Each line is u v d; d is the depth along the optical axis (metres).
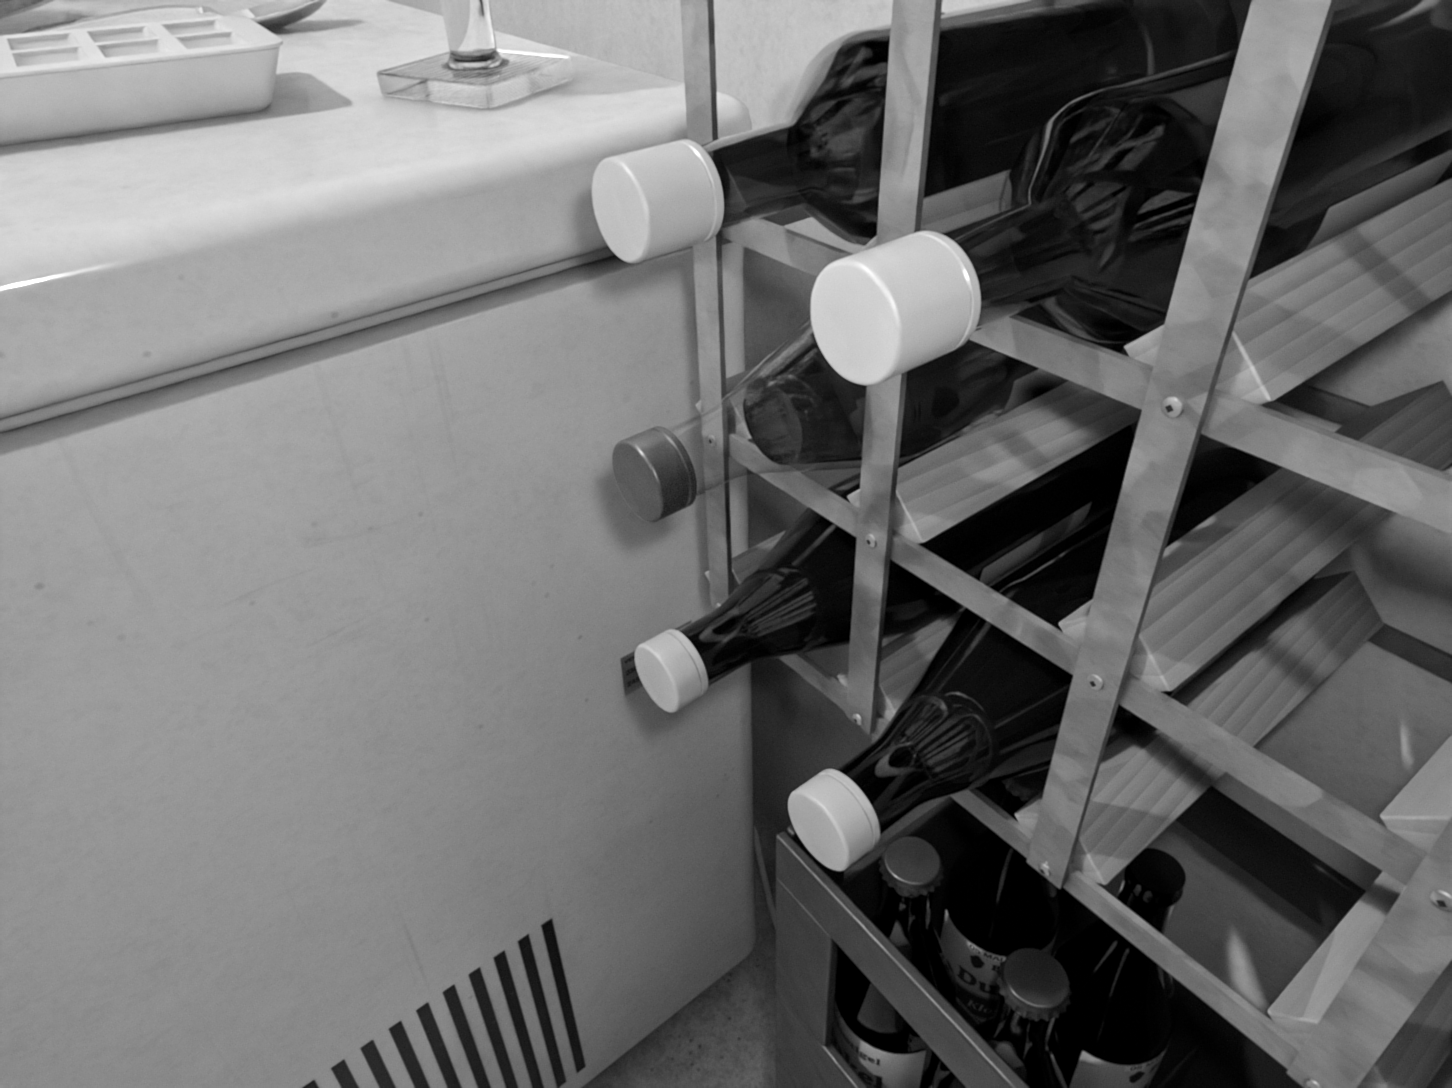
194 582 0.448
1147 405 0.271
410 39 0.667
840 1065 0.543
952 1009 0.419
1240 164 0.228
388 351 0.455
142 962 0.527
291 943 0.588
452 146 0.454
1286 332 0.260
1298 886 0.484
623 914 0.809
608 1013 0.867
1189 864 0.663
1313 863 0.473
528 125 0.481
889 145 0.306
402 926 0.644
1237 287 0.239
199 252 0.388
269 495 0.451
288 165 0.434
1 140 0.461
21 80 0.447
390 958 0.651
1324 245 0.277
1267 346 0.255
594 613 0.622
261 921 0.566
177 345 0.398
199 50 0.478
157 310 0.388
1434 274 0.298
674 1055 0.958
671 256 0.532
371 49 0.641
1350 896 0.462
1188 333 0.253
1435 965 0.271
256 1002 0.592
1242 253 0.235
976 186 0.331
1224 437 0.260
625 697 0.681
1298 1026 0.327
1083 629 0.330
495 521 0.539
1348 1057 0.308
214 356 0.413
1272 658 0.446
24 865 0.460
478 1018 0.745
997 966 0.596
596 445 0.560
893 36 0.289
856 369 0.252
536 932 0.742
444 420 0.490
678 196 0.303
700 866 0.852
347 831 0.575
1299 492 0.365
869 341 0.244
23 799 0.445
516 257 0.475
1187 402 0.261
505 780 0.642
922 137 0.295
